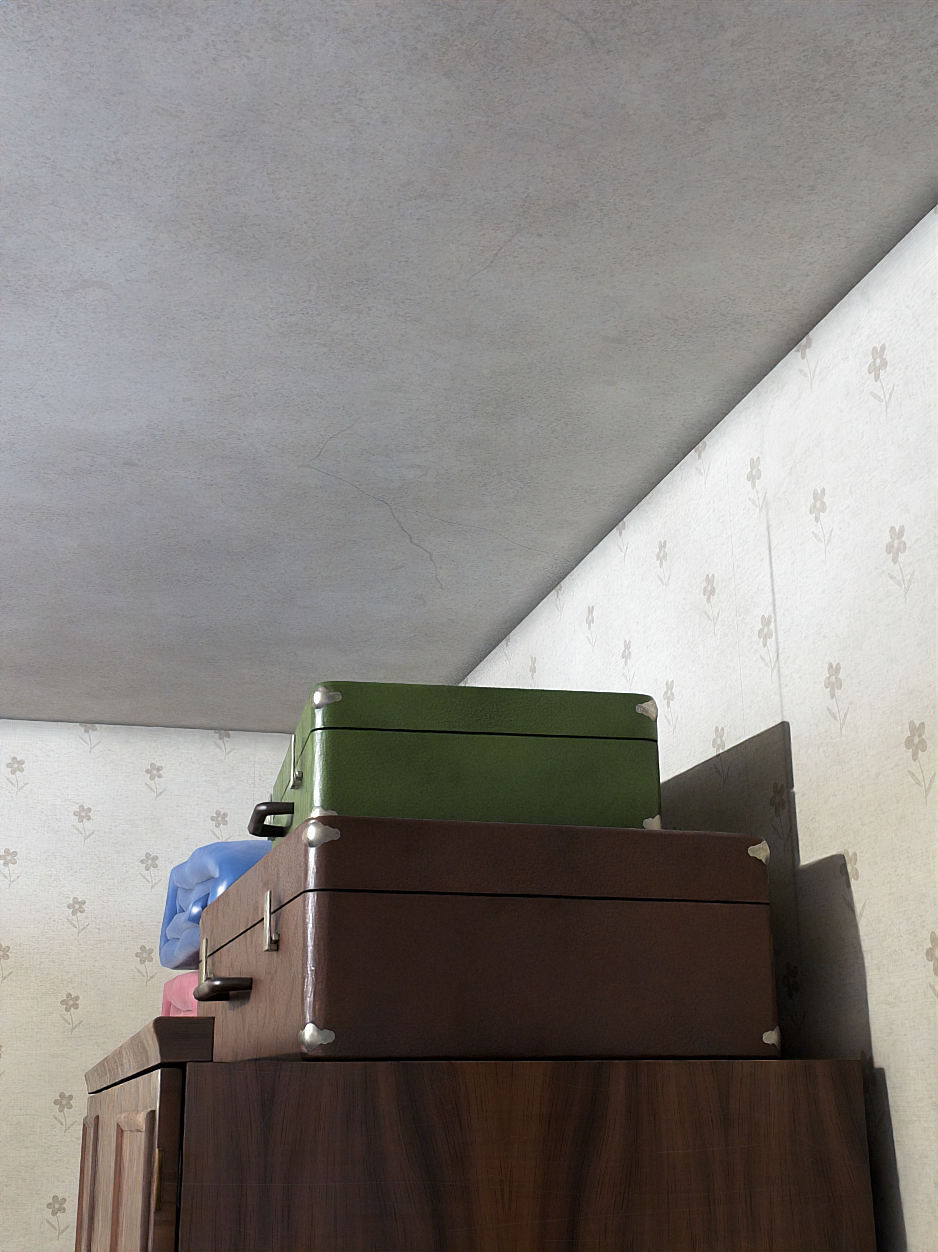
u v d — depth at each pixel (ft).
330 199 4.380
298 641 8.433
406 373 5.411
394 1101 3.992
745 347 5.259
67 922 9.708
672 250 4.662
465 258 4.690
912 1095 4.237
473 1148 4.010
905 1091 4.272
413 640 8.443
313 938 4.152
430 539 6.969
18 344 5.173
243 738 10.362
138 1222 4.180
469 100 3.961
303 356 5.280
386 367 5.365
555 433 5.903
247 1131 3.873
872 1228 4.234
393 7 3.626
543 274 4.785
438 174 4.270
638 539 6.568
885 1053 4.386
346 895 4.196
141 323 5.047
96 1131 6.796
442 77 3.872
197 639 8.374
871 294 4.775
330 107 3.981
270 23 3.673
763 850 4.620
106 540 6.929
